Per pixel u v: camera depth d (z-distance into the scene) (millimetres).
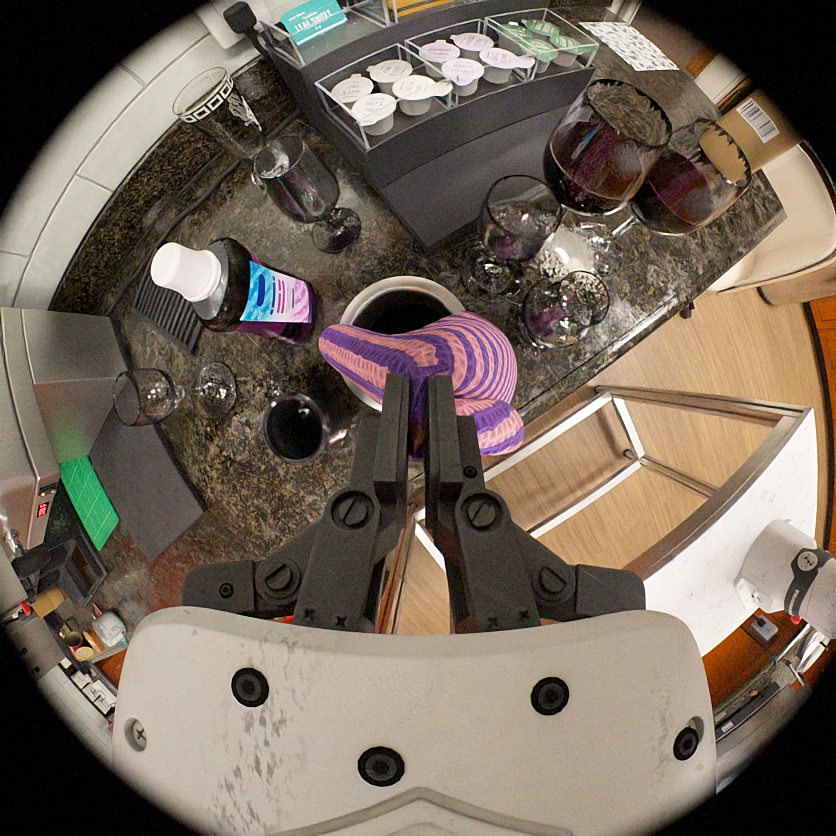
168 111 182
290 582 53
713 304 1103
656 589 335
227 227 325
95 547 442
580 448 1258
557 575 55
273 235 325
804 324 1035
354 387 348
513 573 53
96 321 307
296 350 347
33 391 175
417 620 1439
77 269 256
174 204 319
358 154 244
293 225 323
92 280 299
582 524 1311
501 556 55
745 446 1201
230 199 317
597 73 249
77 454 348
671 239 296
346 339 194
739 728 405
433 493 70
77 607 472
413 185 298
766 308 1063
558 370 336
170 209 320
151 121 176
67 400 252
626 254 307
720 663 647
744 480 325
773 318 1066
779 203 249
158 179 261
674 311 321
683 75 219
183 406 367
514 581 51
